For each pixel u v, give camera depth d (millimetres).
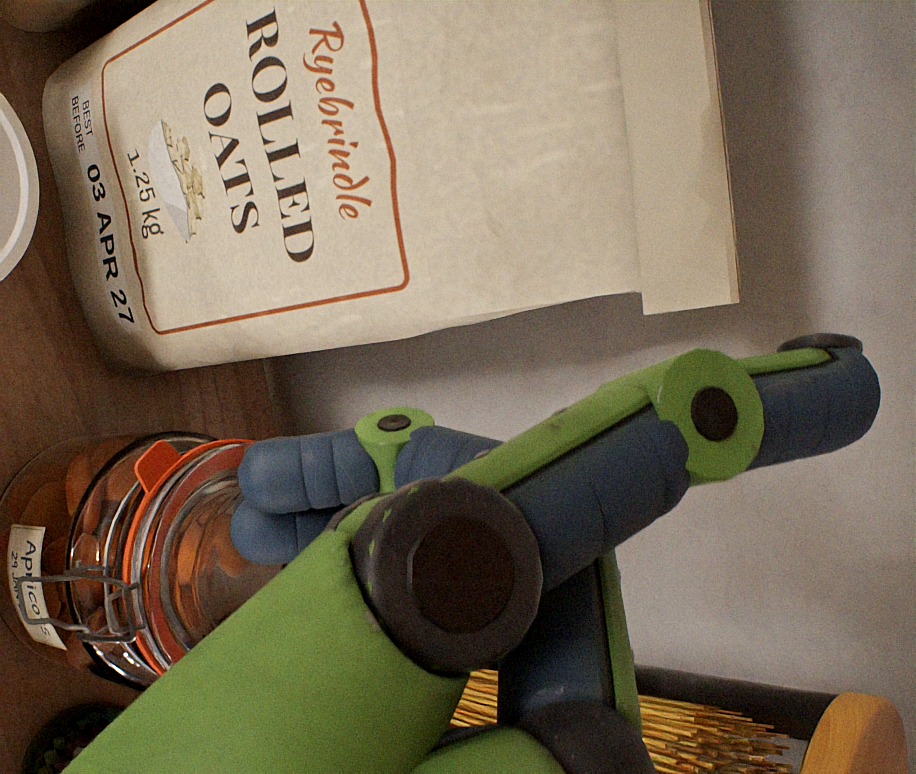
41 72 408
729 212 246
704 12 234
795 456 123
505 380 419
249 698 87
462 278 288
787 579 355
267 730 85
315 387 508
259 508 168
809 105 297
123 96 357
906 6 268
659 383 111
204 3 318
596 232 272
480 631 97
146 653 329
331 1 279
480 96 271
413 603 95
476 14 265
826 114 294
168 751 85
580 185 270
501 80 269
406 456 158
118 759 87
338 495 165
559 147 267
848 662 347
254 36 302
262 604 96
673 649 401
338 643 90
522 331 404
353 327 315
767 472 347
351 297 307
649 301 261
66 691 432
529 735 97
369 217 293
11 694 412
